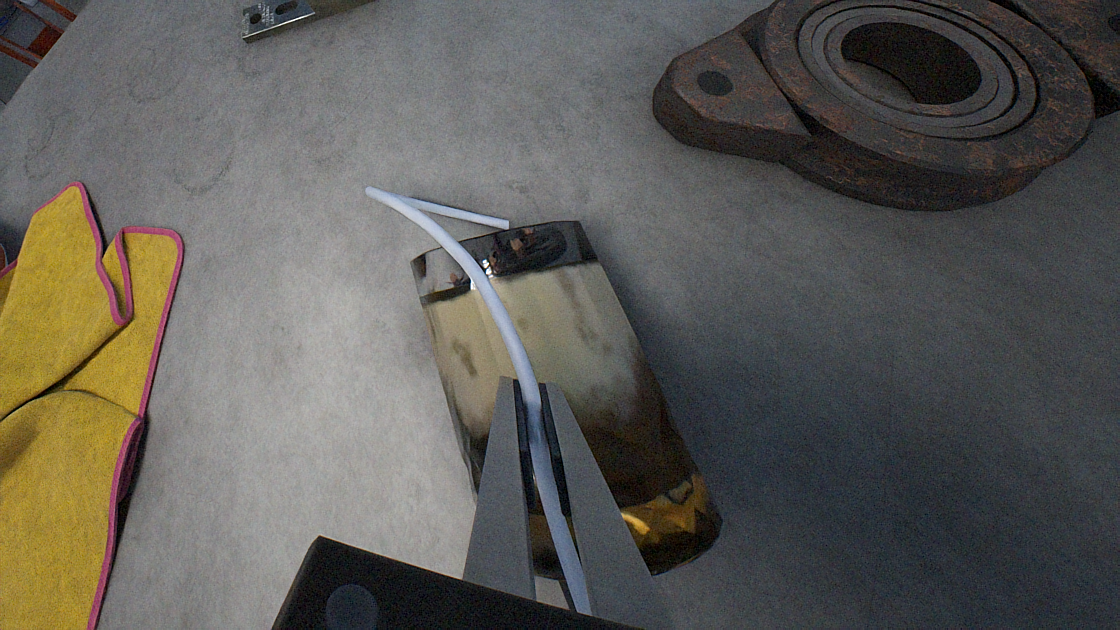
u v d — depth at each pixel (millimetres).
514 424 96
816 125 167
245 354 233
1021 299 138
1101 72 136
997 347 135
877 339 148
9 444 230
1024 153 134
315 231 260
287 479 193
